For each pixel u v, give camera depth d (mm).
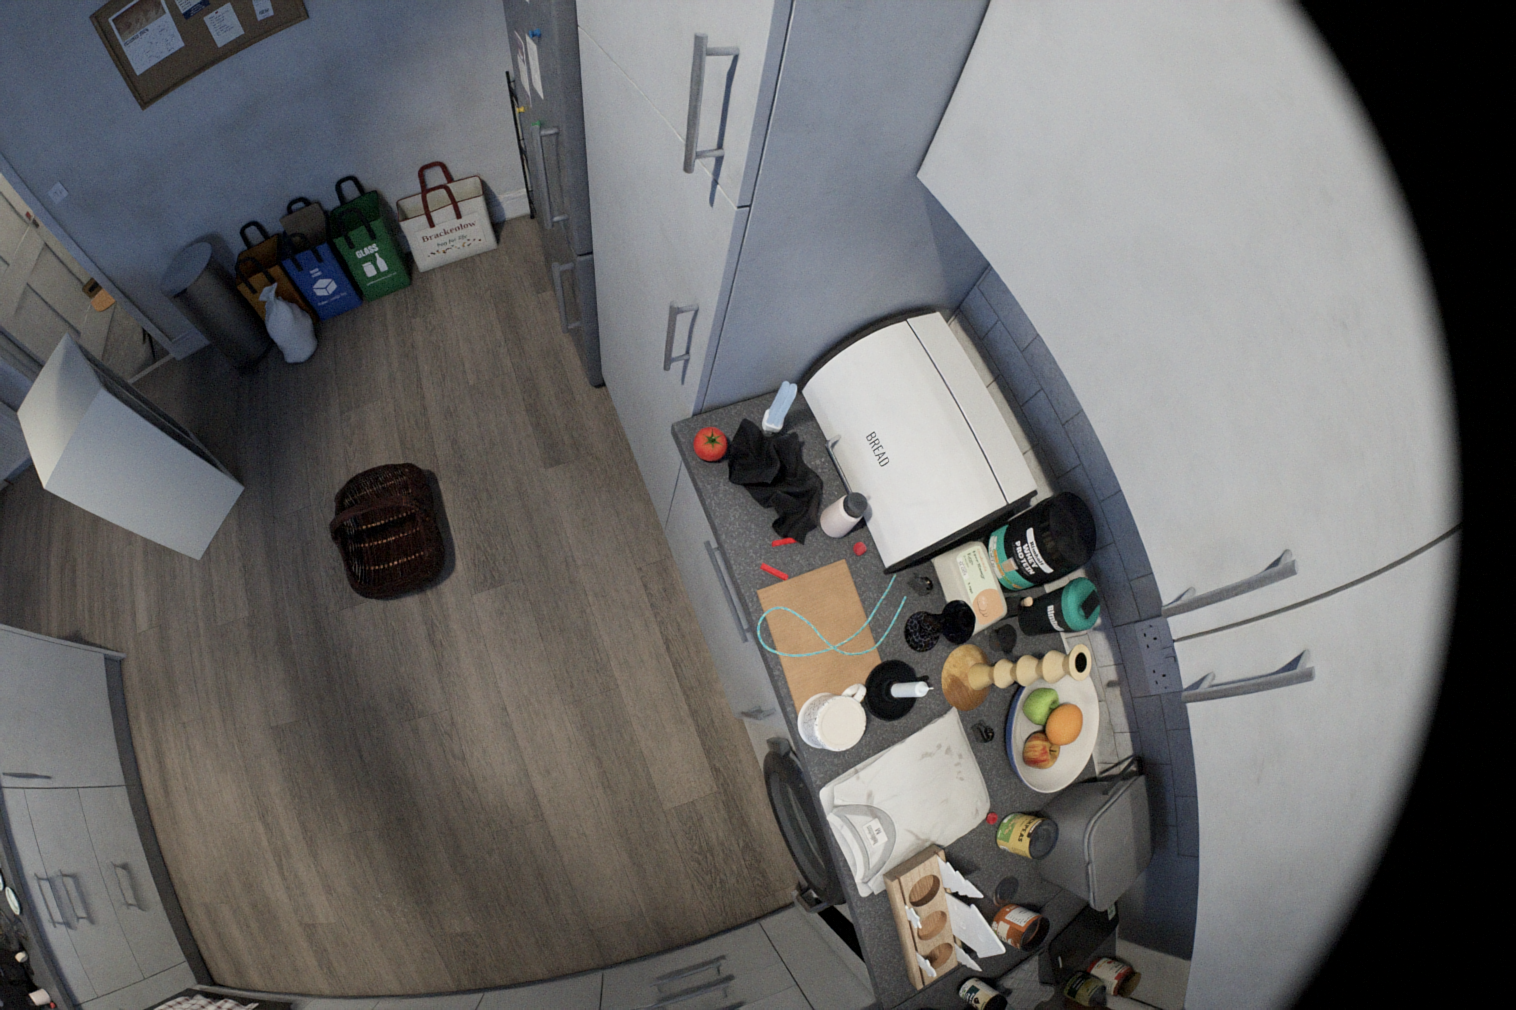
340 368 2104
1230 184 145
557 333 2122
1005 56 295
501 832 1525
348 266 1989
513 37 1054
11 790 751
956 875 587
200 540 1800
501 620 1759
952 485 752
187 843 1428
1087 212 309
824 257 642
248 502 1912
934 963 602
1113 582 662
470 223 2106
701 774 1583
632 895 1448
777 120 412
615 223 1006
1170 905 413
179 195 1440
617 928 1406
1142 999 364
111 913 904
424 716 1653
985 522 718
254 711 1639
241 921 1332
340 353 2130
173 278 1549
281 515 1891
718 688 1675
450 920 1408
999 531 829
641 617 1756
